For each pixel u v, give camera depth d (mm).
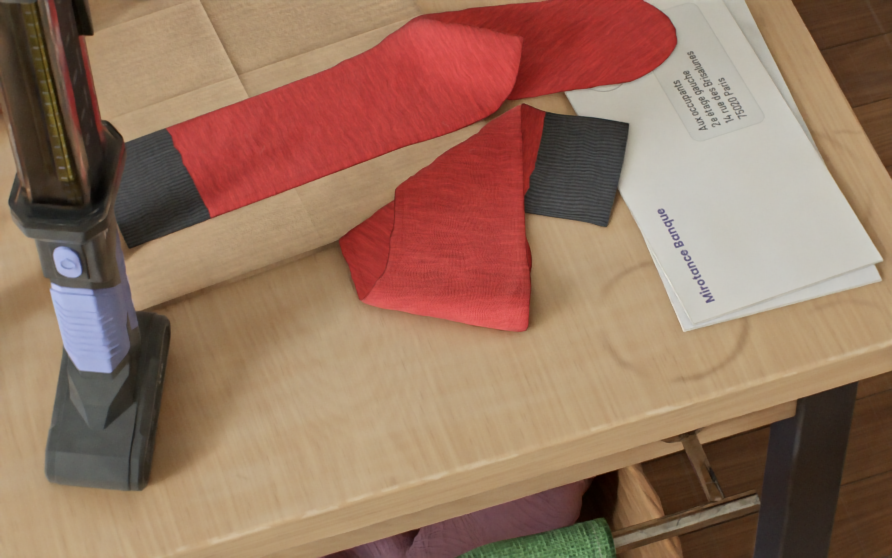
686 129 1399
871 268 1341
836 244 1350
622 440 1298
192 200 1367
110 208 1147
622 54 1430
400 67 1423
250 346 1317
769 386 1306
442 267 1336
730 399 1303
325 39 1440
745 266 1341
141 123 1404
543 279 1341
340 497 1260
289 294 1337
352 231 1346
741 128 1399
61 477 1250
